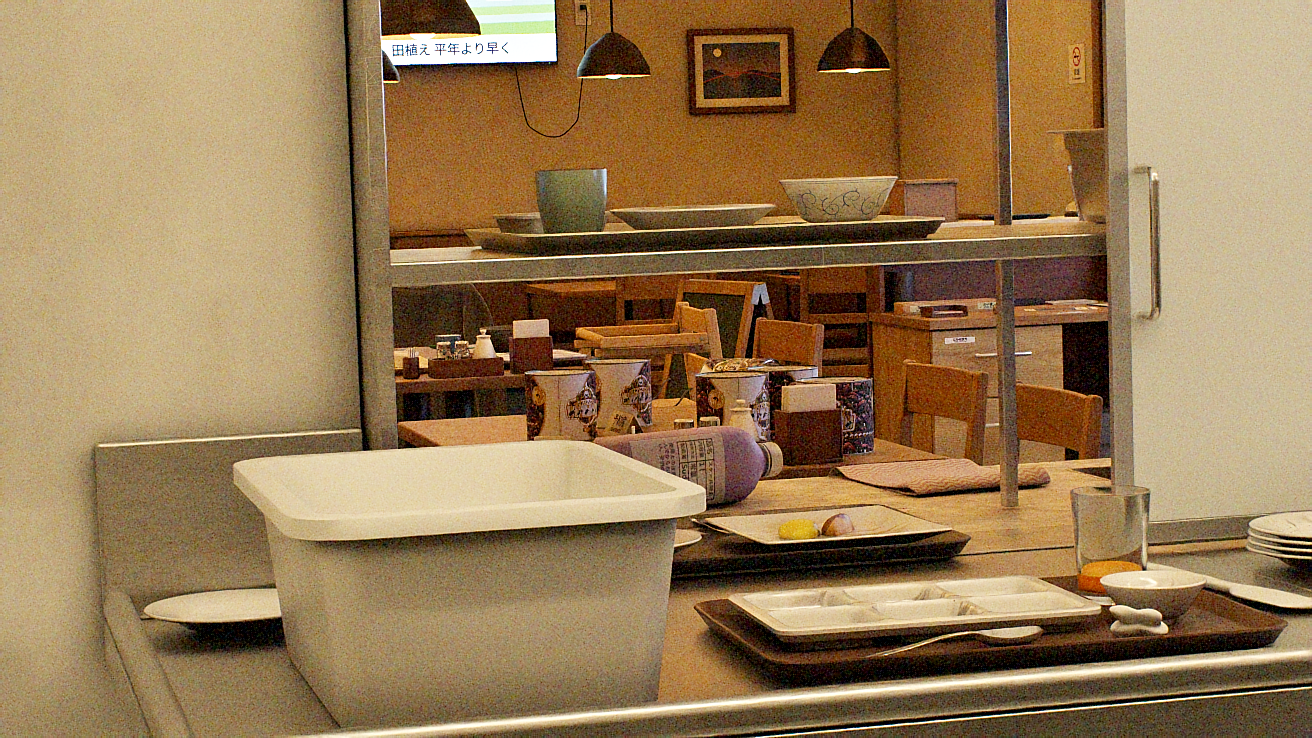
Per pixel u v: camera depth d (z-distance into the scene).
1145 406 2.563
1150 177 2.508
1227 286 2.577
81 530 2.398
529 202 11.996
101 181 2.382
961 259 2.534
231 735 1.893
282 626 2.336
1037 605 2.217
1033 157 10.911
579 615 1.890
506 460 2.248
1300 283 2.597
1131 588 2.143
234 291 2.419
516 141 11.962
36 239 2.371
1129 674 1.901
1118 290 2.546
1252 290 2.584
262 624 2.284
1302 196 2.591
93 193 2.381
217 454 2.402
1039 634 2.080
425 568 1.854
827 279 10.459
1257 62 2.569
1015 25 11.021
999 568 2.525
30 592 2.391
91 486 2.398
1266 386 2.595
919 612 2.196
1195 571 2.470
